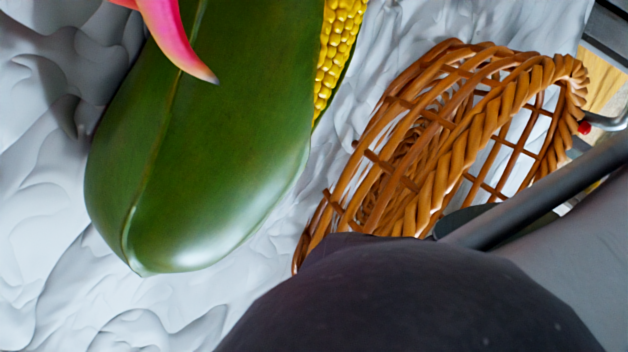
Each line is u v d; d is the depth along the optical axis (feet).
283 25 0.873
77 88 0.939
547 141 1.747
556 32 1.942
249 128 0.895
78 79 0.932
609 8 2.150
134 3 0.601
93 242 1.114
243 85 0.882
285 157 0.934
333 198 1.445
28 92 0.889
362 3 0.940
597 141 15.791
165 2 0.591
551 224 0.173
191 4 0.885
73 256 1.099
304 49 0.888
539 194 0.177
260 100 0.889
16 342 1.110
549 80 1.409
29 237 1.015
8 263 1.013
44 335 1.147
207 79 0.644
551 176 0.181
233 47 0.876
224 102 0.884
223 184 0.913
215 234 0.943
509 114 1.351
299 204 1.444
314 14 0.878
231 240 0.965
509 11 1.652
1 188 0.937
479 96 1.810
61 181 1.003
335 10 0.904
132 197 0.899
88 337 1.230
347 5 0.912
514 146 1.787
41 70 0.886
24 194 0.969
